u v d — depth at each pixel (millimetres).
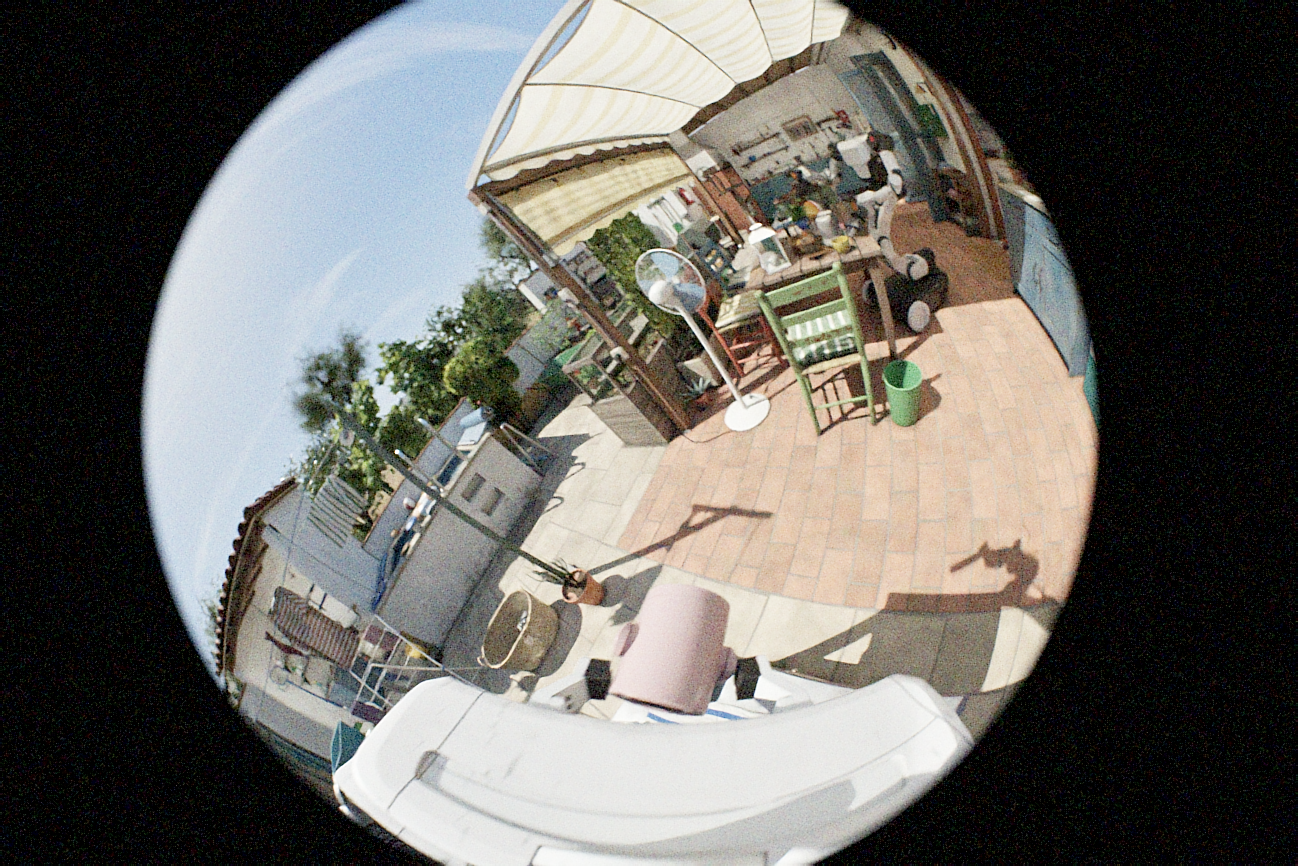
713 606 120
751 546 1256
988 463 541
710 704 304
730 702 291
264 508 1322
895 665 453
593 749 53
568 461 3129
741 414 1862
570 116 1060
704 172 2650
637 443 2484
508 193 1331
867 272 1690
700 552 1423
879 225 1002
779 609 953
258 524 1153
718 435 1939
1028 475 319
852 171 2635
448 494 2529
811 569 977
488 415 2935
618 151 1958
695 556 1426
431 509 2420
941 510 664
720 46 685
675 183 2524
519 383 4832
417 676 2002
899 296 1186
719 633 111
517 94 655
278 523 1487
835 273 744
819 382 1594
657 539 1673
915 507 772
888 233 1013
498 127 824
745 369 2203
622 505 2097
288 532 1568
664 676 90
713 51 765
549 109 890
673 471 1993
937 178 891
